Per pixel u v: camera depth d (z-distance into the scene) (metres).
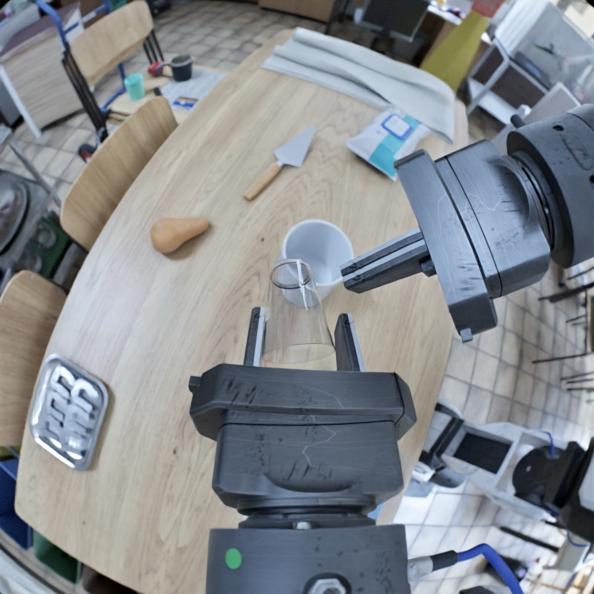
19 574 0.195
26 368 0.493
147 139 0.639
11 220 0.662
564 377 1.510
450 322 0.622
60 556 0.545
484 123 2.107
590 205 0.086
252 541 0.077
